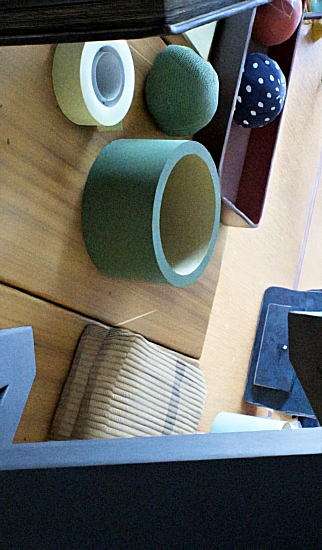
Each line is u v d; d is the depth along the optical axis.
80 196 0.427
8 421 0.128
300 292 2.602
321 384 0.128
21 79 0.370
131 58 0.423
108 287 0.465
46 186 0.398
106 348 0.428
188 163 0.464
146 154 0.423
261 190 0.609
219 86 0.540
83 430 0.411
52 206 0.405
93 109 0.396
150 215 0.406
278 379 2.527
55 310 0.418
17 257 0.384
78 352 0.436
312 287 3.214
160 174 0.407
